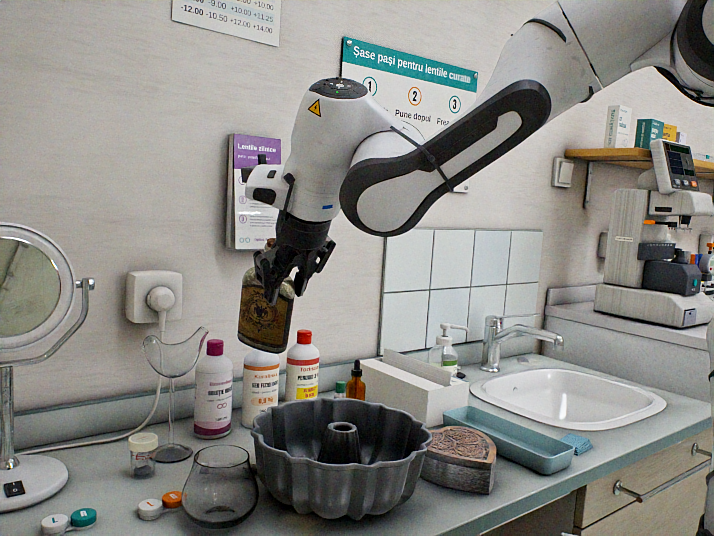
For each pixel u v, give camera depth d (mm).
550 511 1128
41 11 909
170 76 1042
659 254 1702
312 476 768
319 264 931
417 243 1450
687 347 1515
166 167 1059
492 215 1627
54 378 990
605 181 1957
